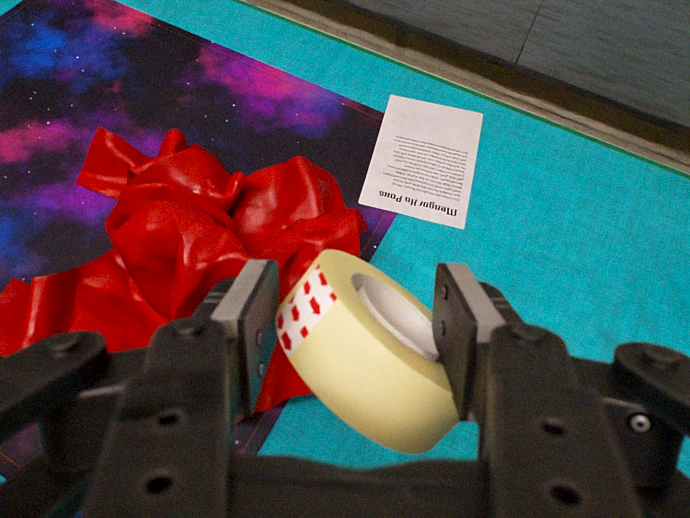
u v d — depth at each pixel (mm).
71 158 384
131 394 54
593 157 396
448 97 425
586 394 55
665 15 343
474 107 420
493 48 433
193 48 447
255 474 52
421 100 423
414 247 353
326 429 292
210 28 463
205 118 406
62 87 420
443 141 399
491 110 419
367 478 51
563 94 466
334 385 99
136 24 461
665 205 375
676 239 360
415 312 134
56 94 416
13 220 356
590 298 336
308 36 460
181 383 56
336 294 102
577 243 357
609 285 341
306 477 51
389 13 458
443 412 102
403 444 103
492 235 359
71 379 68
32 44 445
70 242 348
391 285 141
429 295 335
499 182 382
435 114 415
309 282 112
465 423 295
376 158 389
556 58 411
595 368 78
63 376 67
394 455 286
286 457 54
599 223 366
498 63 447
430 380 97
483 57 449
